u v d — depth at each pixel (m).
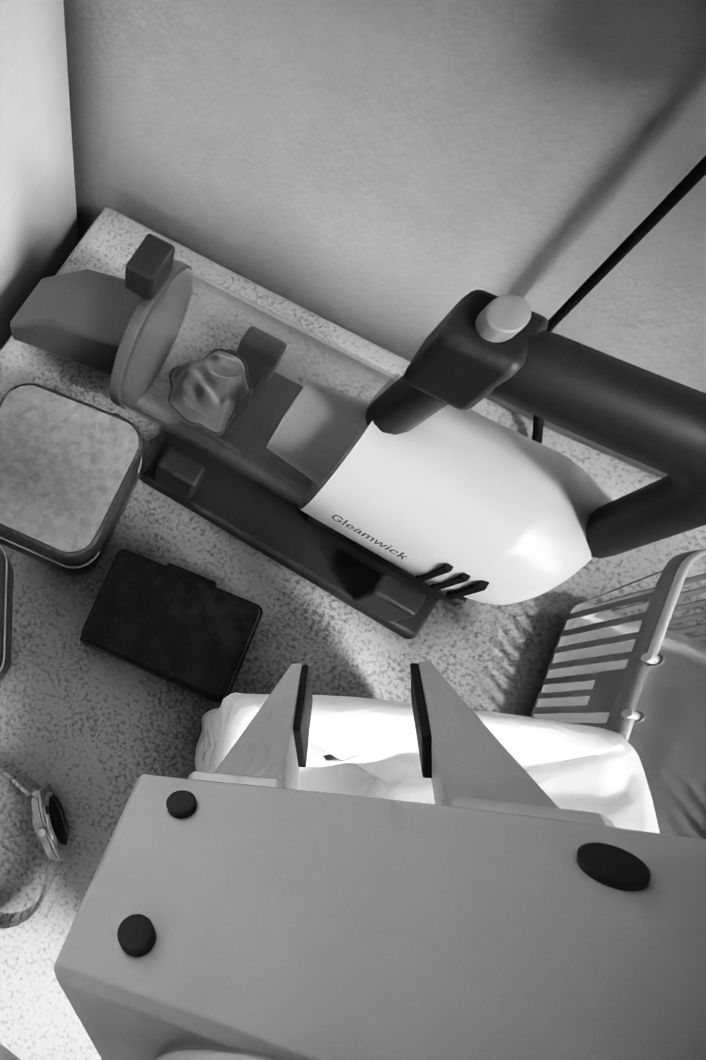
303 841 0.084
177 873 0.086
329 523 0.306
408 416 0.242
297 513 0.348
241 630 0.322
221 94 0.312
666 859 0.068
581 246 0.282
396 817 0.083
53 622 0.359
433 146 0.279
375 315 0.373
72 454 0.319
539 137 0.257
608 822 0.089
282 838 0.086
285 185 0.333
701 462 0.193
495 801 0.096
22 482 0.318
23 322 0.347
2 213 0.355
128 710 0.347
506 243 0.296
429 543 0.273
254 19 0.278
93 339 0.314
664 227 0.261
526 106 0.251
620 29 0.221
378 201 0.312
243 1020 0.065
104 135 0.375
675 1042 0.054
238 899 0.079
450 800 0.099
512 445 0.255
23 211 0.373
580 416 0.199
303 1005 0.065
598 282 0.278
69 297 0.326
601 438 0.203
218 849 0.088
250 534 0.348
